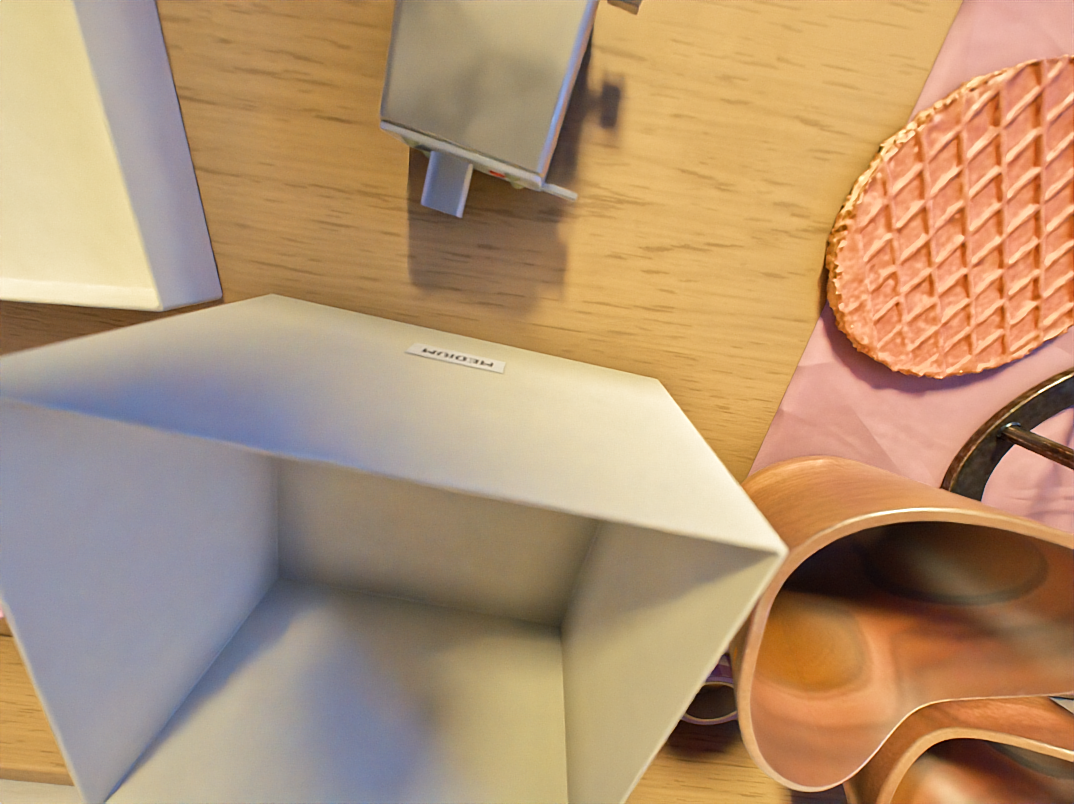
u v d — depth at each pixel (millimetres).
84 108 134
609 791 127
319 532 205
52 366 80
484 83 107
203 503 146
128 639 127
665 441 113
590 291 157
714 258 151
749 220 146
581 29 102
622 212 145
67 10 124
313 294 159
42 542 95
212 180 144
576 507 77
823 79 129
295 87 132
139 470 116
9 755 196
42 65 130
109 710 126
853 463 154
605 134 136
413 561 212
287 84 132
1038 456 182
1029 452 181
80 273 156
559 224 147
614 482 87
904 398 172
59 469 95
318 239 151
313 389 95
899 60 127
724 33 125
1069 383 163
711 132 135
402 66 105
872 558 179
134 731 138
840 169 139
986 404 172
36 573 95
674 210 145
